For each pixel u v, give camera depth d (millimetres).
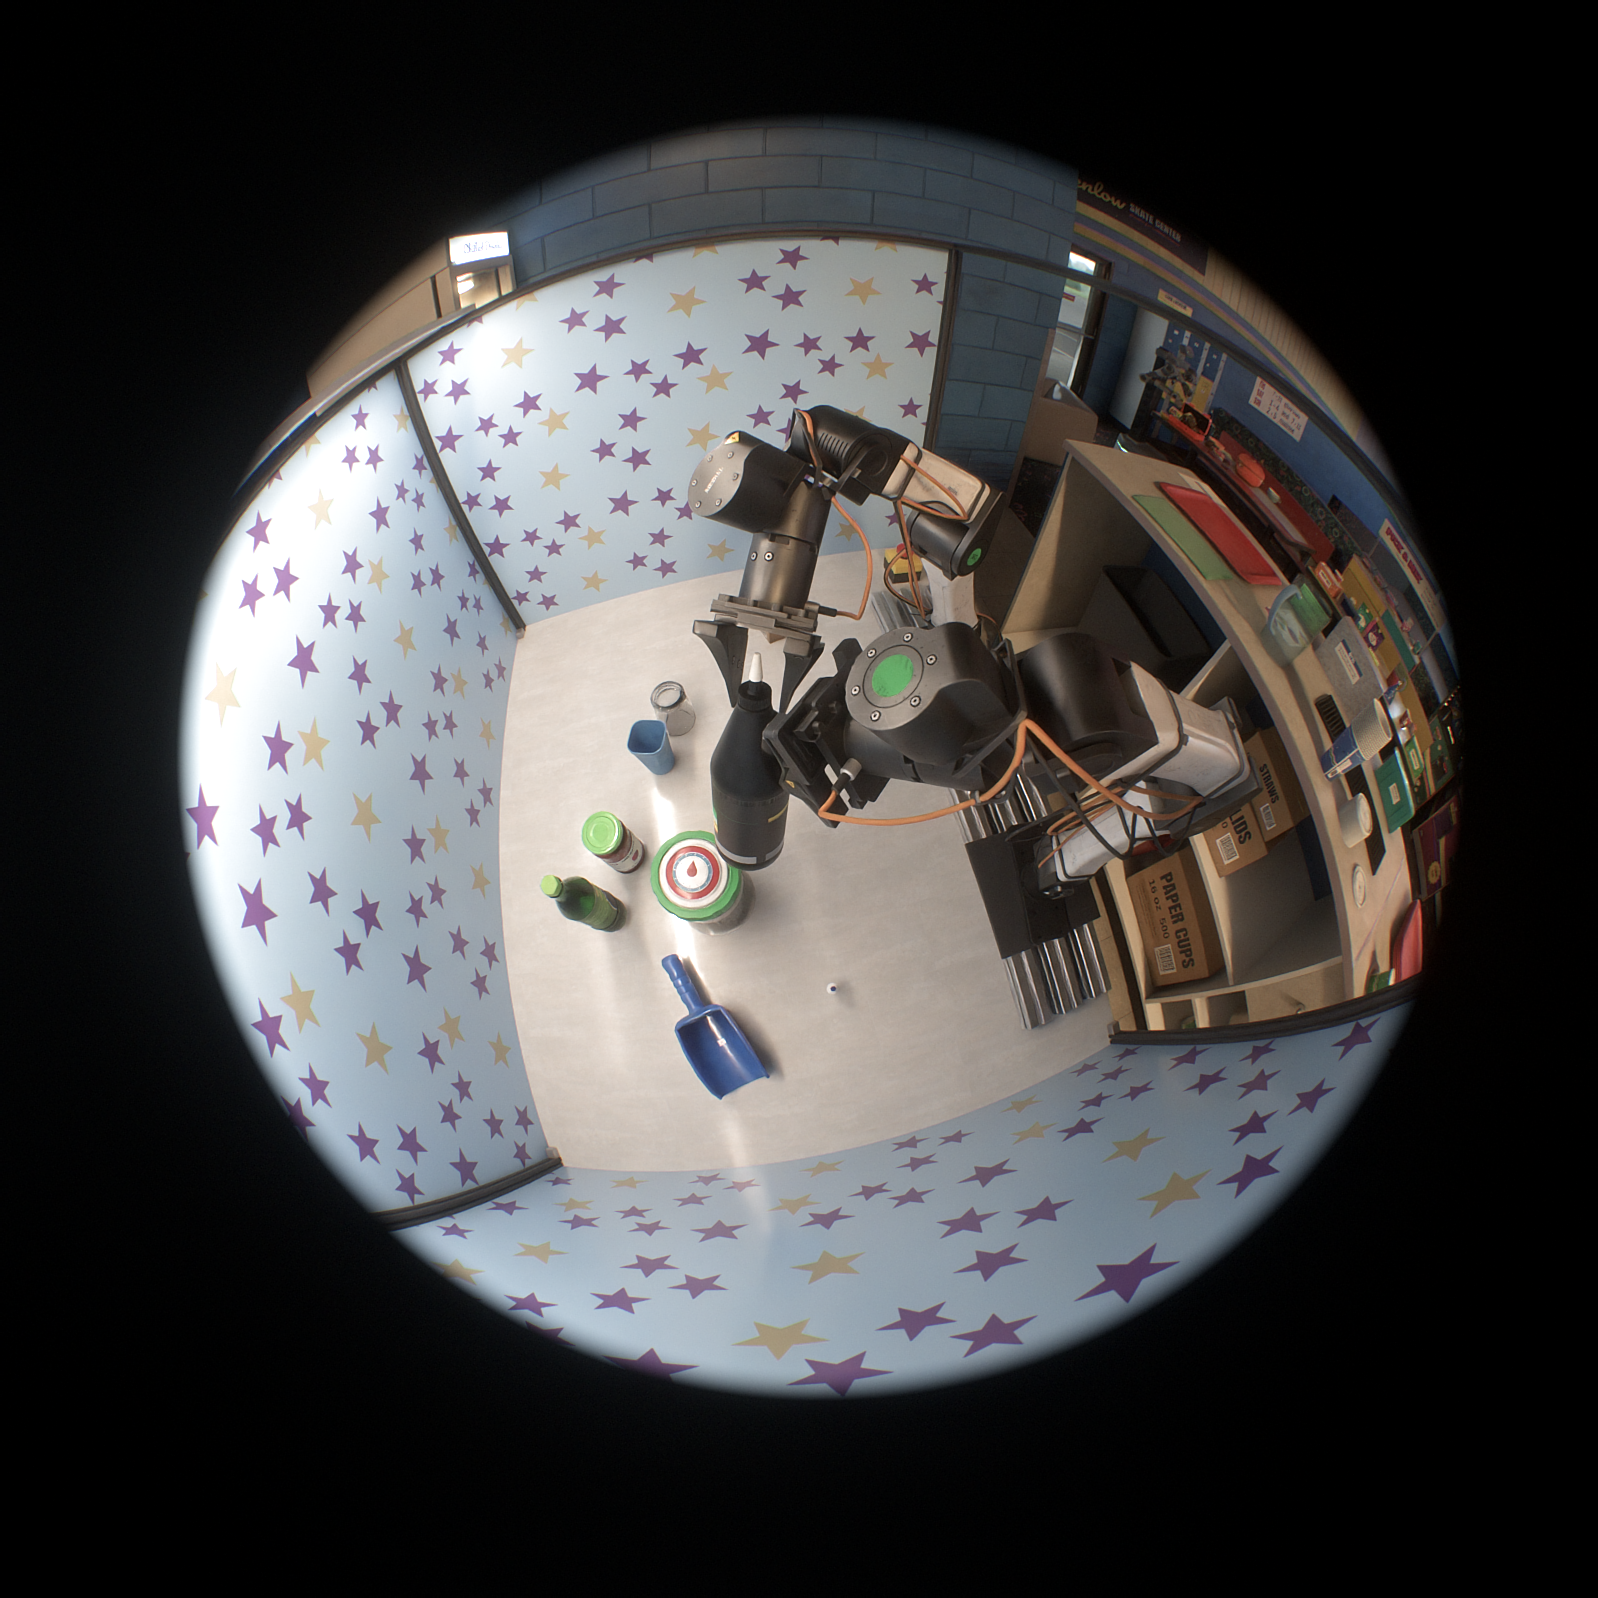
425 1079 333
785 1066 627
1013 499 2501
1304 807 671
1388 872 433
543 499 750
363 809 400
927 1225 272
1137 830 425
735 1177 491
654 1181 472
